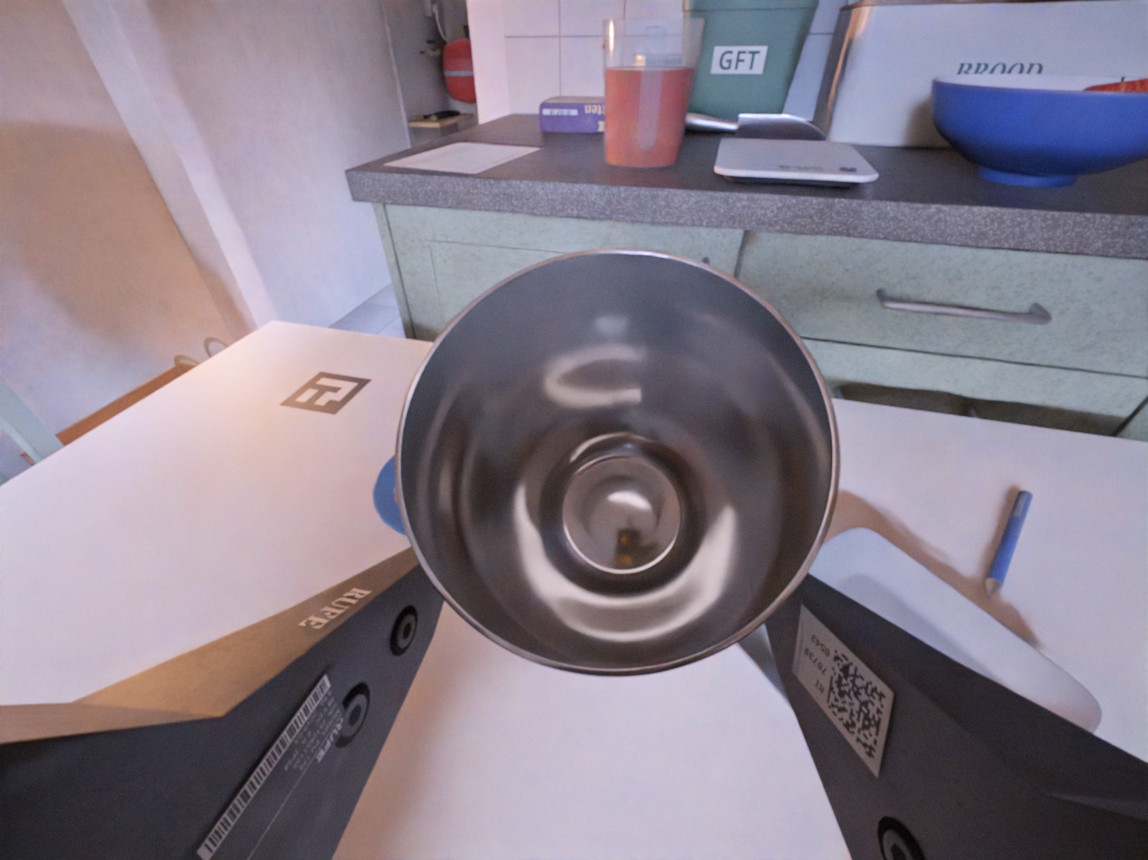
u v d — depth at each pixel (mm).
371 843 247
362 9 2136
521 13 959
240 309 1697
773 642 91
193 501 430
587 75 993
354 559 381
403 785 266
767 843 245
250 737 52
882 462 462
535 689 304
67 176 1265
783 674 87
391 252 732
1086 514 410
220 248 1550
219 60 1585
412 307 786
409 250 722
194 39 1502
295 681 58
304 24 1868
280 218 1914
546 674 311
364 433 502
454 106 2982
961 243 497
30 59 1162
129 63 1249
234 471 460
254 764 53
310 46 1911
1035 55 627
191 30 1490
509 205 599
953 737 52
